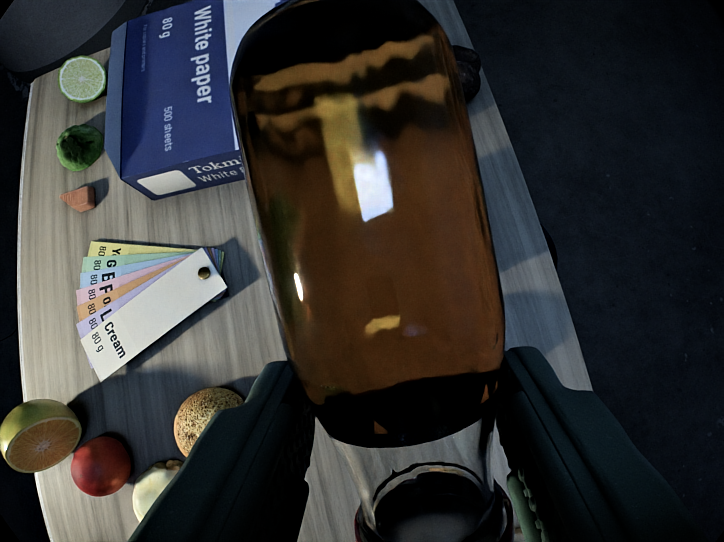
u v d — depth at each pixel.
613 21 1.481
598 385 1.182
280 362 0.101
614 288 1.245
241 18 0.395
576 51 1.454
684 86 1.398
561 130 1.380
